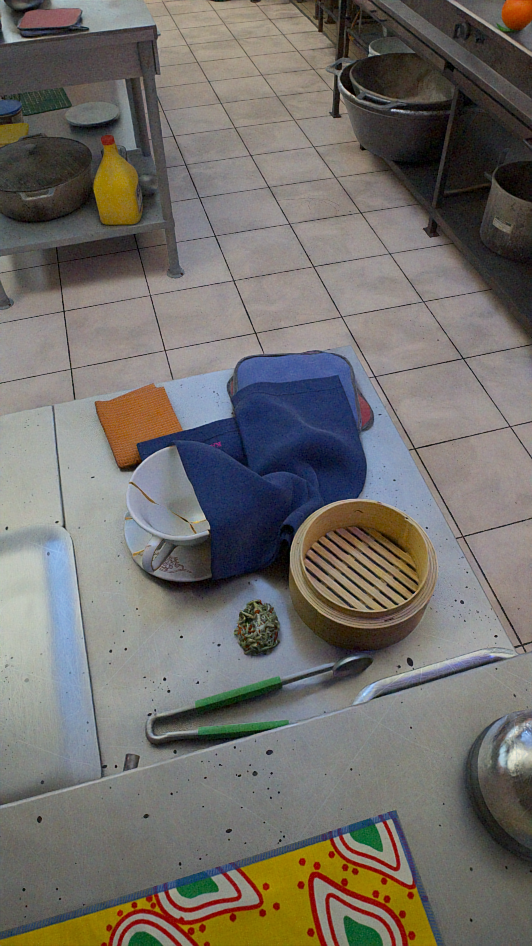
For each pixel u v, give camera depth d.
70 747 0.579
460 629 0.658
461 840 0.364
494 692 0.417
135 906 0.344
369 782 0.384
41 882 0.352
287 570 0.703
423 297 2.414
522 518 1.791
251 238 2.669
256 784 0.384
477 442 1.966
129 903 0.345
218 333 2.292
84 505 0.759
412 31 2.297
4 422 0.843
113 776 0.388
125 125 2.867
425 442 1.967
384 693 0.520
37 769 0.566
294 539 0.664
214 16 4.465
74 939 0.334
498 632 0.656
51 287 2.473
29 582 0.684
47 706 0.601
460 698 0.415
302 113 3.428
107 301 2.413
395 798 0.378
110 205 2.236
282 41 4.130
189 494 0.736
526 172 2.396
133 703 0.614
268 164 3.069
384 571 0.701
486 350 2.227
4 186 2.196
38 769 0.566
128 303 2.404
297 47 4.059
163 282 2.484
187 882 0.351
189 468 0.680
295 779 0.386
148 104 1.998
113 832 0.368
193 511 0.733
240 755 0.395
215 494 0.660
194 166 3.064
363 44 3.644
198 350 2.236
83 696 0.613
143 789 0.383
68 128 2.858
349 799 0.378
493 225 2.331
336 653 0.644
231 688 0.623
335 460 0.772
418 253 2.594
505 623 1.596
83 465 0.797
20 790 0.555
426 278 2.488
